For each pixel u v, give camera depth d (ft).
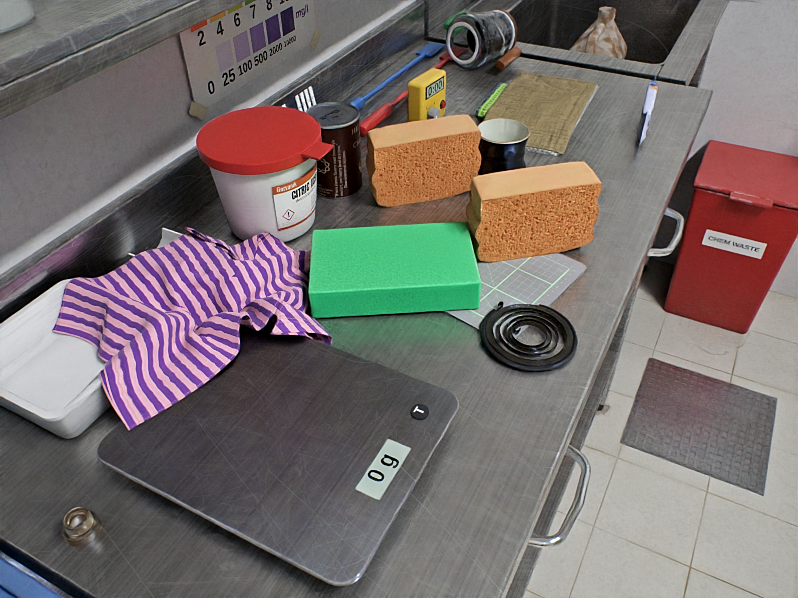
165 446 2.059
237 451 2.039
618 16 5.810
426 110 3.668
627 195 3.208
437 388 2.212
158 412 2.154
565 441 2.153
